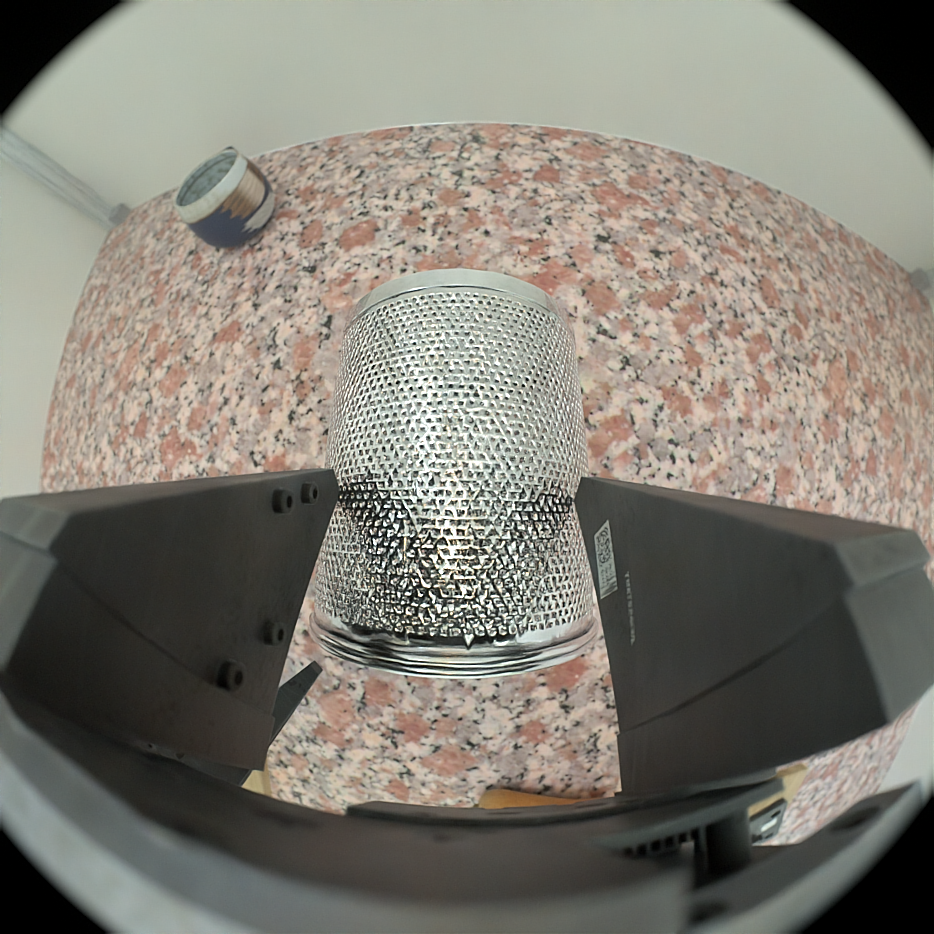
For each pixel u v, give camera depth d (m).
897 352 0.216
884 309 0.221
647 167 0.268
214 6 0.091
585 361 0.262
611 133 0.272
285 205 0.308
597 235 0.268
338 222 0.297
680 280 0.257
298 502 0.088
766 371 0.243
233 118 0.253
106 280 0.346
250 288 0.302
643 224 0.264
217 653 0.051
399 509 0.104
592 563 0.096
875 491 0.217
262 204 0.271
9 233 0.175
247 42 0.151
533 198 0.277
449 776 0.247
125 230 0.354
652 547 0.063
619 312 0.261
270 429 0.286
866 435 0.222
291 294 0.295
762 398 0.242
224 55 0.158
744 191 0.254
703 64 0.141
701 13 0.086
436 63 0.213
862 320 0.227
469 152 0.289
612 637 0.077
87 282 0.357
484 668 0.092
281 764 0.263
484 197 0.282
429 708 0.255
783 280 0.244
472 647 0.094
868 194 0.161
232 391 0.294
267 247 0.305
